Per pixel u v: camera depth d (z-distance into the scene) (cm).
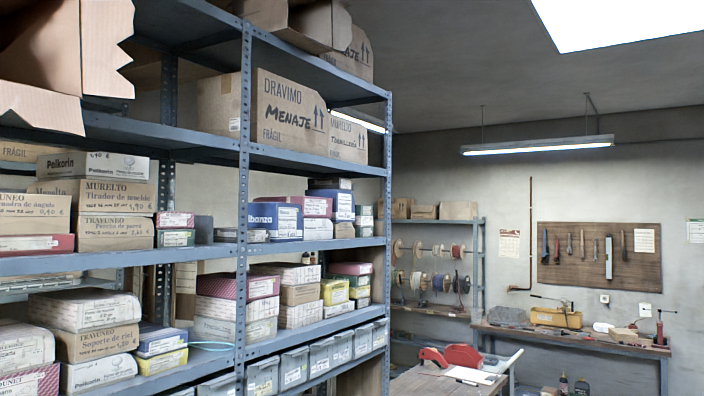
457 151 531.9
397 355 562.3
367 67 220.6
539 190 483.1
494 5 227.9
